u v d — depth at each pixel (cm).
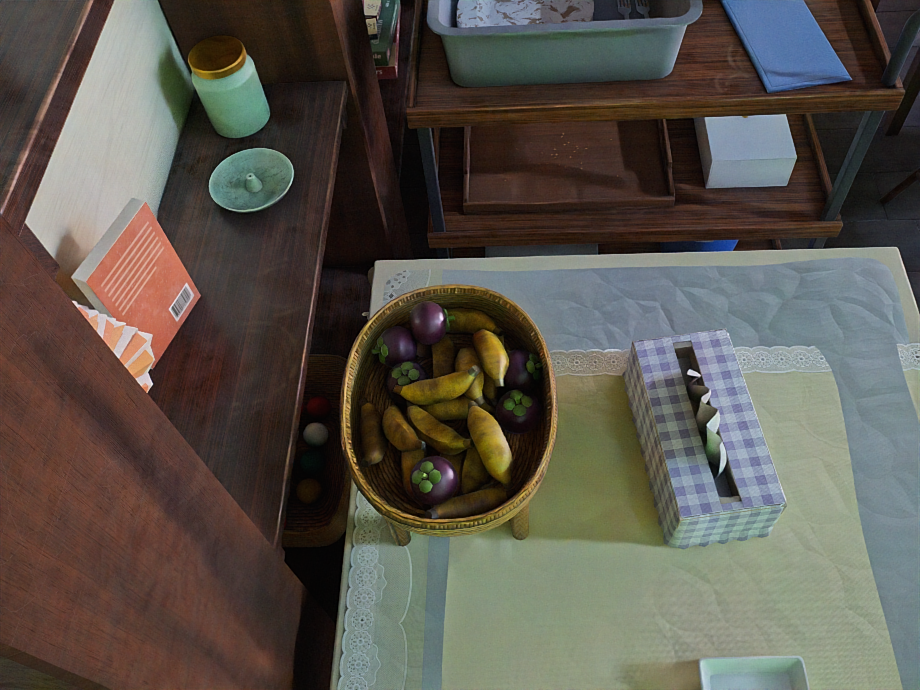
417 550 104.8
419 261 130.0
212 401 109.2
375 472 97.8
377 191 165.7
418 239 228.5
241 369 111.6
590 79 139.5
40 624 49.2
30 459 48.5
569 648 97.2
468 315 104.6
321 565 148.9
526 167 173.7
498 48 133.7
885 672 93.4
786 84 136.3
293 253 121.9
